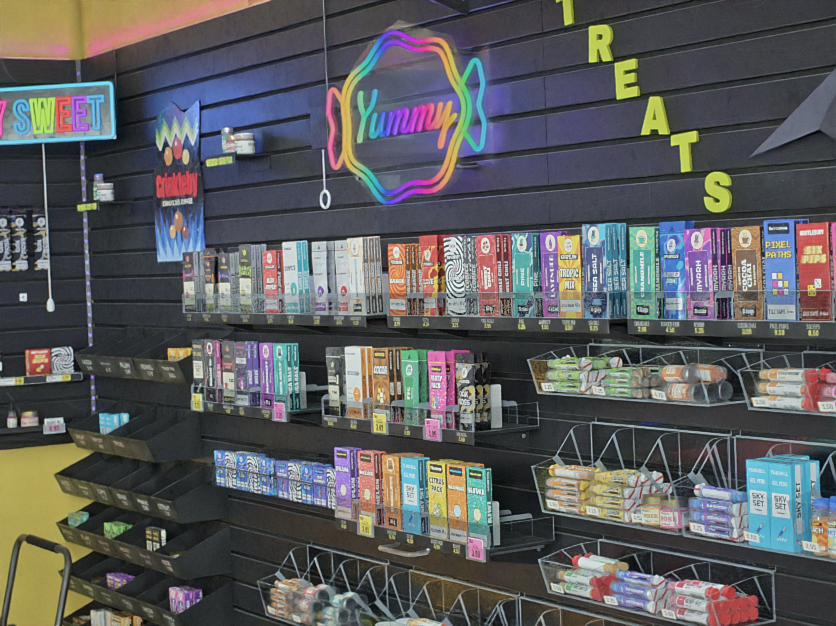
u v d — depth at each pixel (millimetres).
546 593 3523
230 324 4528
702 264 2836
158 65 5019
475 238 3438
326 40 4161
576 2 3343
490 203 3620
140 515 5233
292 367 4076
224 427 4736
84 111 5090
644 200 3203
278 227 4415
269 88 4418
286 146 4357
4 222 5309
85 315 5501
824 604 2869
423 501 3612
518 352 3563
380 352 3705
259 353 4539
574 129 3369
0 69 5347
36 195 5412
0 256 5302
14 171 5373
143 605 4854
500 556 3462
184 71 4836
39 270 5418
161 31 4999
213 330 4757
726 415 3046
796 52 2859
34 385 5407
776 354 2934
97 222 5424
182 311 4927
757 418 2981
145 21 5090
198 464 4882
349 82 3971
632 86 3215
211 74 4694
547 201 3454
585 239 3092
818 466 2782
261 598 4601
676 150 3122
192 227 4834
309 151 4259
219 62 4650
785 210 2921
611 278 3054
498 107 3578
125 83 5186
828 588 2859
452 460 3566
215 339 4466
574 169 3375
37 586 5440
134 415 5229
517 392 3573
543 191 3467
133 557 4934
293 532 4430
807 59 2839
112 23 5296
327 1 4148
